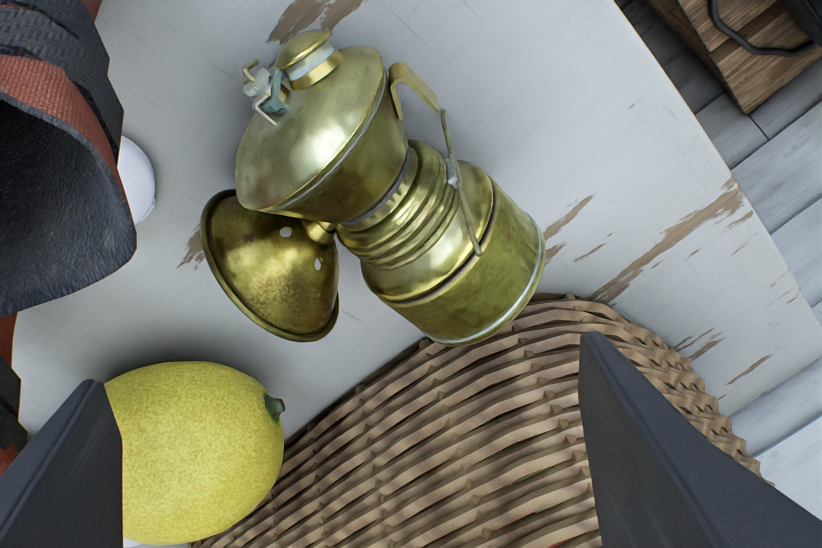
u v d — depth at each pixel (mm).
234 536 354
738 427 500
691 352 396
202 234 193
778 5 500
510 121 231
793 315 399
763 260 341
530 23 203
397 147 177
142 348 270
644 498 76
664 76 232
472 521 253
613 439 85
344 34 191
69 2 110
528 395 270
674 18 618
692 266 327
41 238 120
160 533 244
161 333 266
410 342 314
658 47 680
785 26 504
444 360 300
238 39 183
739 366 432
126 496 233
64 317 245
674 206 288
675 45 668
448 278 195
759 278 353
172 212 223
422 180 186
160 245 232
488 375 280
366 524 287
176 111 195
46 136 130
